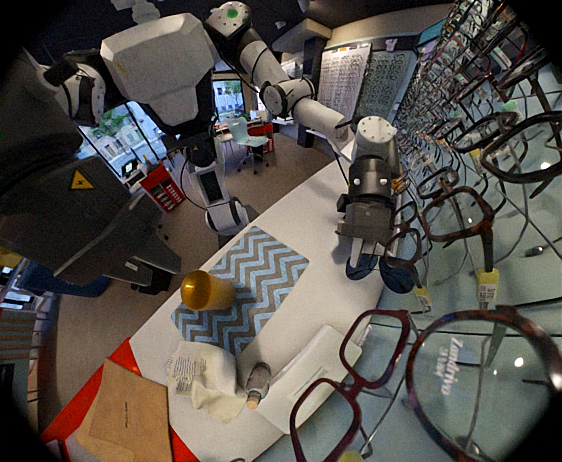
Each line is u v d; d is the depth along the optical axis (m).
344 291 0.246
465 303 0.051
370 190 0.164
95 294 0.552
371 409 0.051
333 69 1.003
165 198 1.263
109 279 0.759
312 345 0.165
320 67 1.123
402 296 0.166
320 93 1.441
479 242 0.059
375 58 0.545
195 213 1.393
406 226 0.110
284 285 0.256
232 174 1.888
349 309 0.221
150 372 0.104
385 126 0.125
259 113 3.389
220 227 0.555
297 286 0.257
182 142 0.297
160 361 0.127
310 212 0.378
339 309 0.224
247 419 0.086
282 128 3.309
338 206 0.298
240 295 0.241
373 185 0.161
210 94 0.211
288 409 0.092
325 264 0.285
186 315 0.202
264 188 1.635
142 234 0.051
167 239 1.156
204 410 0.085
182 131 0.269
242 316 0.215
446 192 0.056
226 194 0.534
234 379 0.123
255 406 0.068
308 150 2.527
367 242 0.212
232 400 0.107
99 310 0.517
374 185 0.160
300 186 0.454
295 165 2.036
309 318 0.217
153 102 0.137
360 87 0.909
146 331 0.158
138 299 0.729
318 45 0.784
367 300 0.228
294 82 0.177
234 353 0.169
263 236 0.327
